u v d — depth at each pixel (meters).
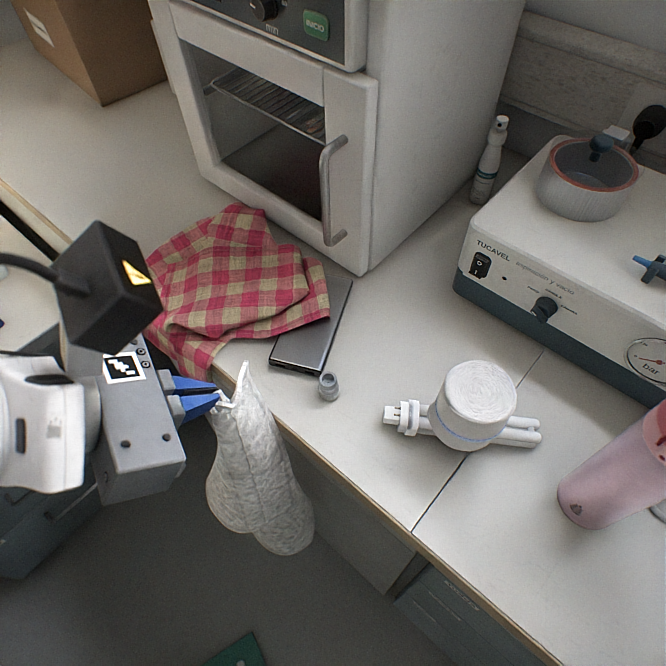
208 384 0.428
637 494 0.367
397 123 0.483
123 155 0.811
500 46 0.567
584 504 0.430
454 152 0.637
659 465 0.330
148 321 0.275
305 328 0.580
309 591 1.221
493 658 0.725
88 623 1.187
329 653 1.145
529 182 0.564
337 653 1.145
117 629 1.179
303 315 0.582
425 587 0.727
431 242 0.682
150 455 0.335
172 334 0.593
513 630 0.425
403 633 1.166
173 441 0.352
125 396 0.359
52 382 0.285
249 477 0.538
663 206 0.537
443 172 0.645
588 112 0.638
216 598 1.215
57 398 0.271
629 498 0.378
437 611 0.789
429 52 0.456
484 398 0.429
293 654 1.145
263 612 1.195
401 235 0.653
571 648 0.405
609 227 0.519
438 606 0.755
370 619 1.183
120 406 0.351
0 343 0.761
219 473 0.560
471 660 0.878
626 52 0.584
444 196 0.698
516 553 0.448
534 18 0.640
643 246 0.502
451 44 0.479
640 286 0.471
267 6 0.420
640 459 0.344
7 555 1.068
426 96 0.498
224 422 0.446
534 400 0.538
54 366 0.319
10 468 0.290
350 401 0.541
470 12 0.474
